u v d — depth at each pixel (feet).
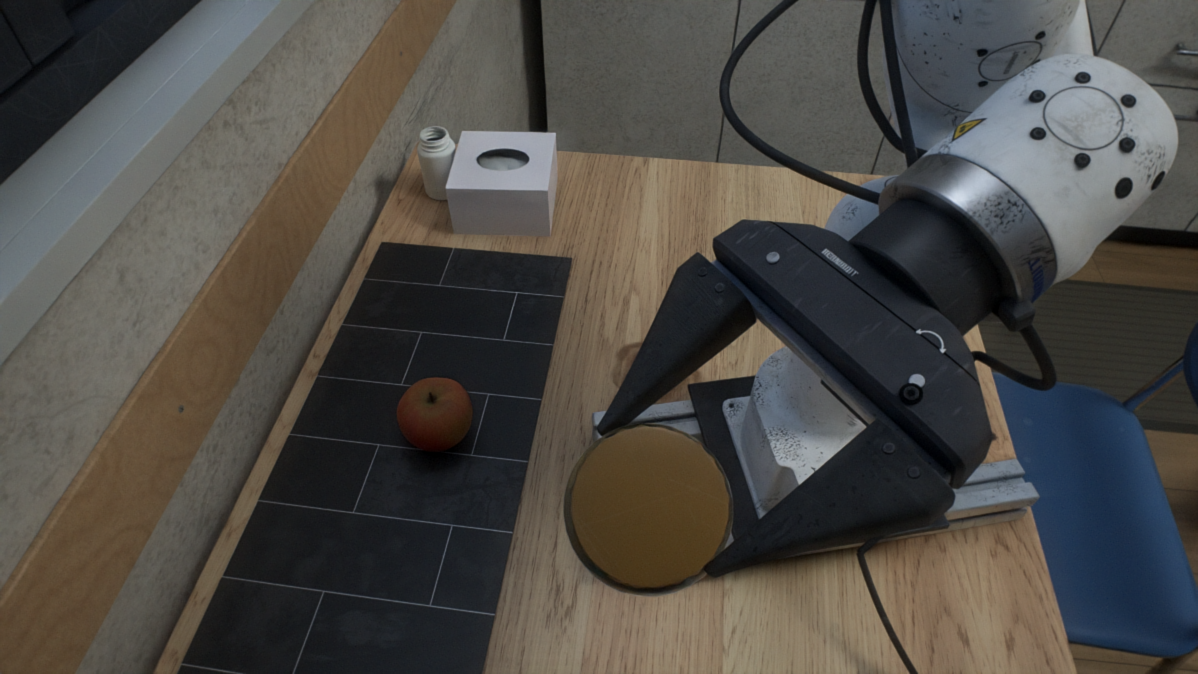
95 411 1.693
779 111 5.913
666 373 1.073
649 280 2.806
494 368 2.509
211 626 1.919
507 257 2.883
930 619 1.936
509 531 2.105
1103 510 3.169
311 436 2.324
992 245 0.917
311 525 2.117
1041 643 1.889
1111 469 3.302
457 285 2.779
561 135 6.348
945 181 0.951
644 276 2.820
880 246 0.970
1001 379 3.638
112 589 1.751
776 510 0.927
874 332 0.945
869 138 5.983
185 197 1.947
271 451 2.294
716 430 2.163
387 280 2.799
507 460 2.264
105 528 1.712
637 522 0.925
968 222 0.927
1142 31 5.061
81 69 1.731
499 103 5.302
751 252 1.063
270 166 2.353
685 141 6.234
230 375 2.183
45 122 1.644
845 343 0.952
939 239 0.943
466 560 2.046
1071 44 1.439
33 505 1.534
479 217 2.919
